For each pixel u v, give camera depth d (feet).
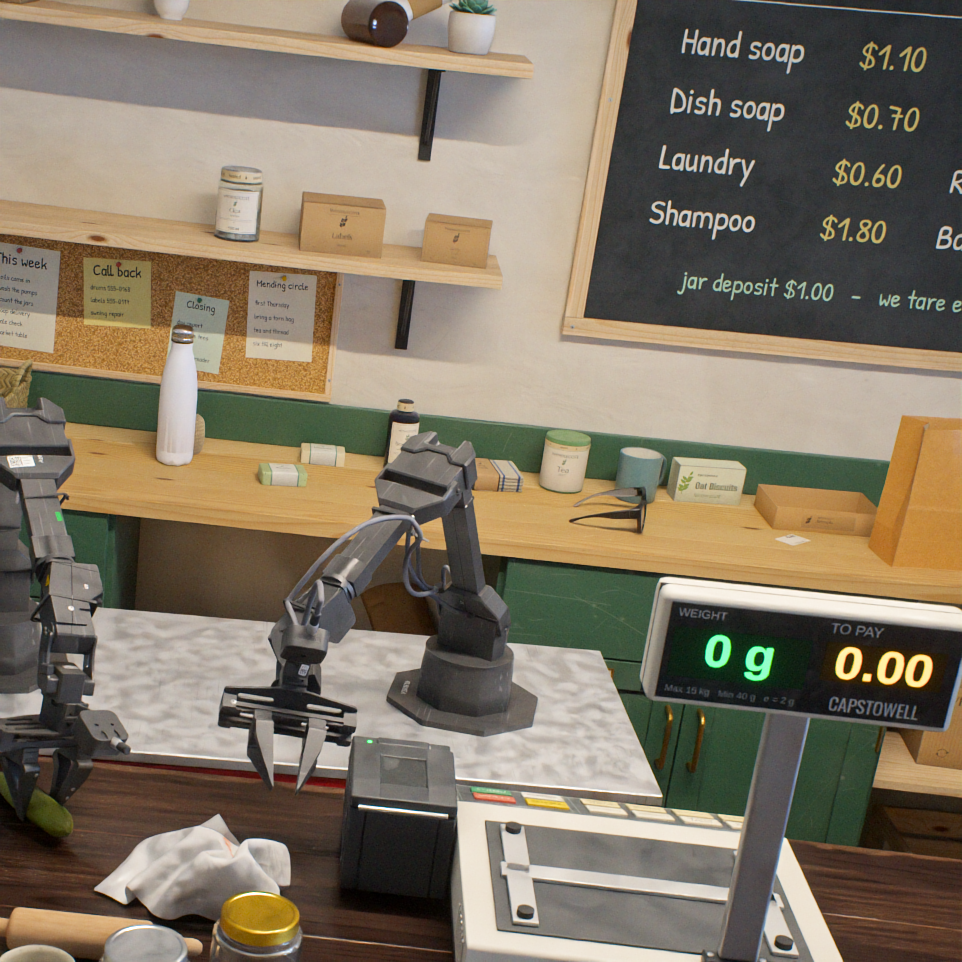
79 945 5.519
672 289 10.847
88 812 6.479
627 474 10.816
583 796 7.217
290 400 11.194
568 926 5.445
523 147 10.613
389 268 10.178
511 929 5.392
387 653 8.345
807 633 4.848
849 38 10.302
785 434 11.199
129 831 6.376
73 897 5.921
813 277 10.794
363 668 8.145
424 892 6.048
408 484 6.976
